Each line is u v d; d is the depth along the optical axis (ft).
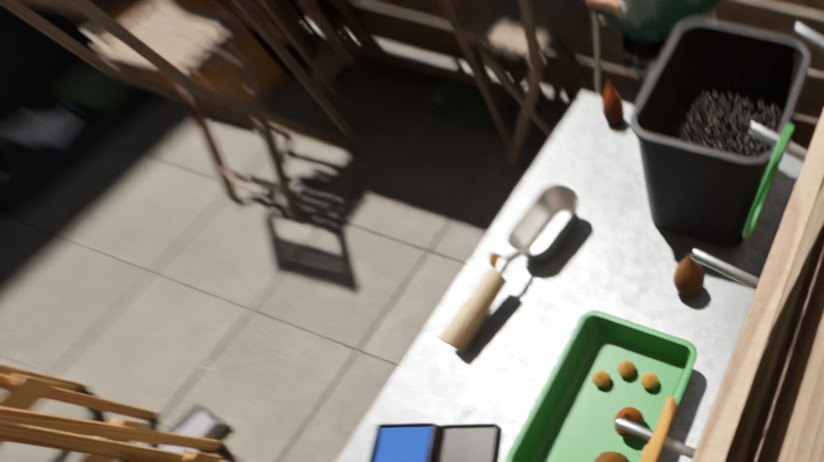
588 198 1.565
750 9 4.055
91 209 5.137
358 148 5.481
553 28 3.966
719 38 1.317
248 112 4.240
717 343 1.360
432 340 1.361
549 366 1.330
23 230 5.014
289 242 4.963
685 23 1.290
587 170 1.613
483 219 5.087
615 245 1.492
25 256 4.886
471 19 4.005
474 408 1.282
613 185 1.587
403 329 4.570
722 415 0.578
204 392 4.314
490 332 1.371
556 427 1.252
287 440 4.145
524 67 5.211
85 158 5.372
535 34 3.596
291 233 5.008
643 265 1.463
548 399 1.189
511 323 1.383
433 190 5.243
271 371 4.397
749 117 1.395
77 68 5.769
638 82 4.445
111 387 4.330
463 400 1.290
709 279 1.444
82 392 4.311
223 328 4.567
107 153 5.442
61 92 5.471
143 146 5.483
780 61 1.319
